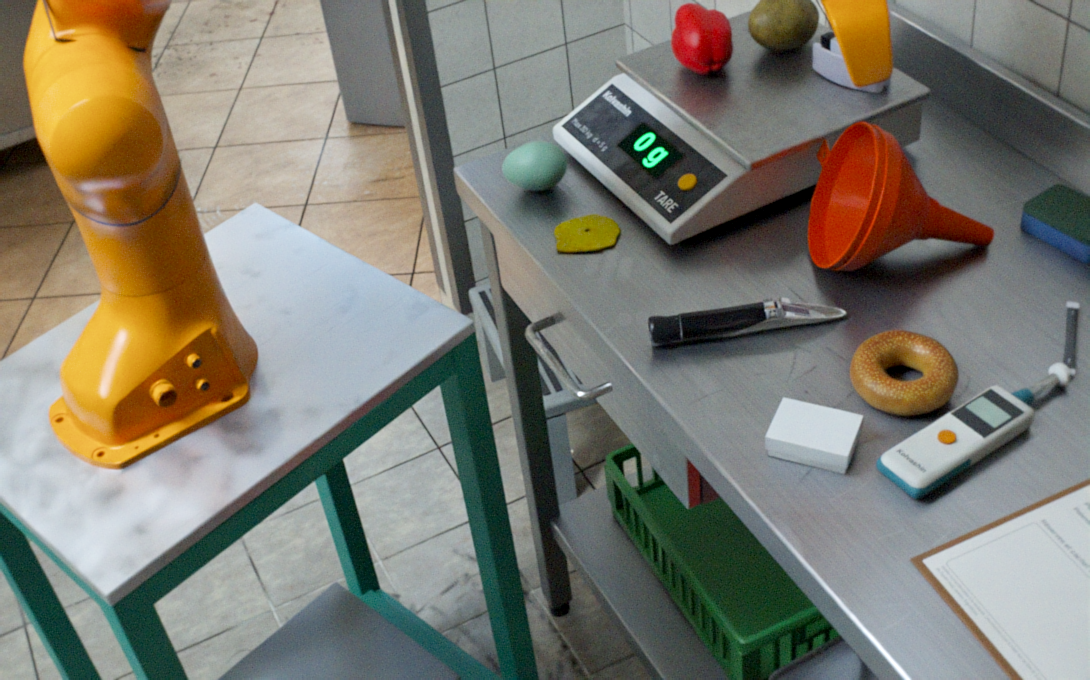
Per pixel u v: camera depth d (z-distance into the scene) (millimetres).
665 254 1515
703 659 1854
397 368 1368
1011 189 1536
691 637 1885
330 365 1384
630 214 1582
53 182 3510
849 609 1114
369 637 1848
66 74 1111
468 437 1488
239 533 1275
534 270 1548
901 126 1580
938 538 1160
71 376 1313
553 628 2220
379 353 1390
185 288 1290
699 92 1607
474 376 1452
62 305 3080
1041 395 1278
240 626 2298
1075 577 1106
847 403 1300
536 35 2468
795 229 1523
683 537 2012
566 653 2180
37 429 1359
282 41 3980
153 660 1251
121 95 1098
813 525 1188
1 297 3133
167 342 1298
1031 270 1421
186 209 1264
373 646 1835
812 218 1499
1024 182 1544
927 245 1474
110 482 1287
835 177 1497
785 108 1558
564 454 2376
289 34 4011
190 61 3951
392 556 2386
